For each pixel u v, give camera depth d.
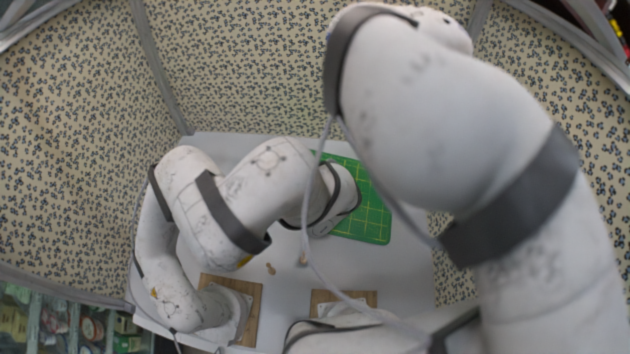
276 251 0.593
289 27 0.466
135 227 0.551
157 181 0.217
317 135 0.812
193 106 0.705
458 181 0.066
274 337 0.466
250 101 0.688
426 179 0.071
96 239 0.375
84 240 0.330
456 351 0.080
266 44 0.511
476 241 0.068
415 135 0.068
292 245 0.605
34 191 0.182
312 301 0.513
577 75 0.122
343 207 0.323
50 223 0.224
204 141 0.793
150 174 0.223
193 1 0.378
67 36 0.176
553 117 0.196
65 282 0.241
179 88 0.631
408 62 0.068
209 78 0.605
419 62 0.066
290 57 0.545
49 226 0.220
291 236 0.619
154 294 0.248
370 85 0.083
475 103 0.056
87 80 0.286
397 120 0.072
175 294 0.257
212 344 0.438
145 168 0.594
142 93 0.513
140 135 0.546
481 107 0.056
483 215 0.063
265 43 0.508
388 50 0.075
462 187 0.067
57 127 0.230
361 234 0.631
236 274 0.548
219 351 0.411
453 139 0.061
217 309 0.341
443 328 0.088
